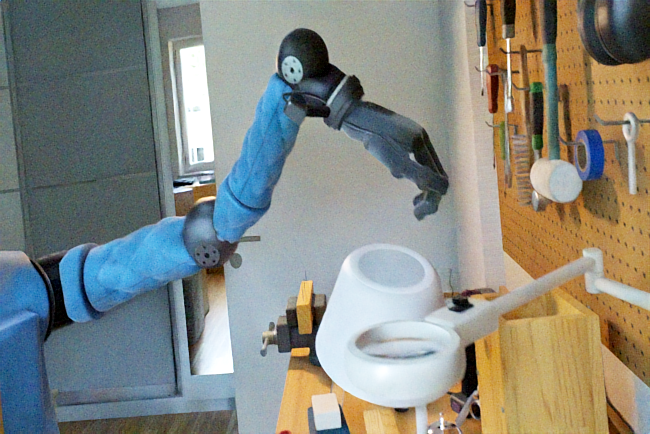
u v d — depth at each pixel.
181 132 3.555
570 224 1.150
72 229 3.728
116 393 3.728
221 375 3.594
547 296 1.063
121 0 3.621
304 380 1.497
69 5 3.665
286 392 1.448
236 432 3.382
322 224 2.413
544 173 1.038
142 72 3.624
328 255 2.416
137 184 3.660
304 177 2.414
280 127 0.842
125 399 3.725
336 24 2.370
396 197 2.370
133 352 3.712
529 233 1.420
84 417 3.777
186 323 3.604
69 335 3.762
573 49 1.064
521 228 1.483
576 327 0.932
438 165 0.775
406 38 2.337
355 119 0.782
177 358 3.676
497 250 1.786
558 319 0.934
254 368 2.477
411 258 0.852
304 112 0.740
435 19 2.320
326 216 2.410
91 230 3.712
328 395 1.247
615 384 1.077
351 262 0.837
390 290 0.780
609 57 0.802
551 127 1.049
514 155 1.489
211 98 2.450
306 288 1.643
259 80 2.420
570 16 1.065
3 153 3.808
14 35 3.720
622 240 0.937
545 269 1.324
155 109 3.601
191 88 3.535
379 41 2.351
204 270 3.575
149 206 3.656
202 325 3.592
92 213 3.706
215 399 3.659
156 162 3.636
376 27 2.351
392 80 2.352
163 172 3.607
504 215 1.636
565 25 1.091
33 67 3.713
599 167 0.902
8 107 3.790
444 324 0.616
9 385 0.907
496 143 1.656
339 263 2.411
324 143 2.398
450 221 2.347
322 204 2.410
